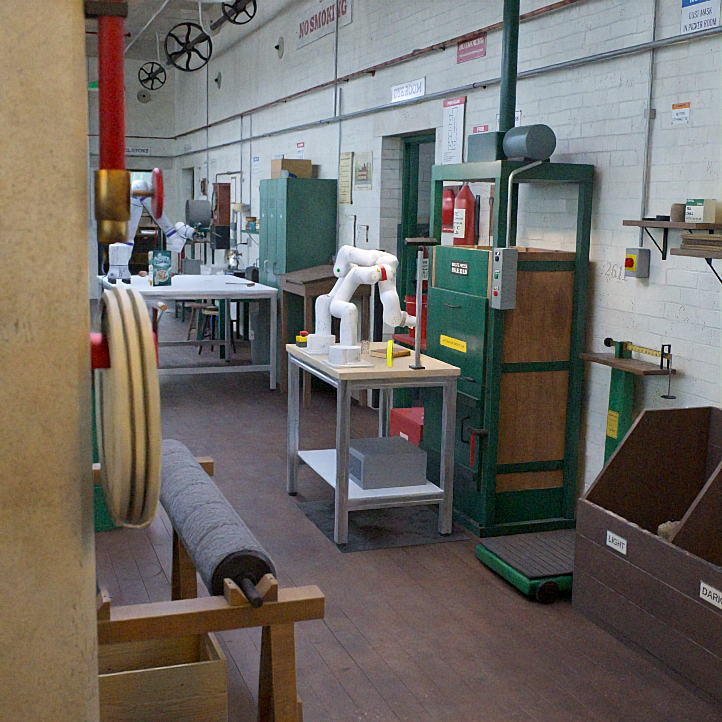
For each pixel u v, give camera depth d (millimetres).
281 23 9957
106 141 1772
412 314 6301
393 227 7614
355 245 8088
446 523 4799
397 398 7813
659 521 4033
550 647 3609
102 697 2852
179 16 13075
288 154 9859
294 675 2430
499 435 4808
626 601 3609
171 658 3274
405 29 6965
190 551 2724
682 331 4228
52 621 1854
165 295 7998
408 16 6907
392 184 7558
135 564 4341
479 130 5941
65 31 1706
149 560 4395
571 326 4852
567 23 4994
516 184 5390
